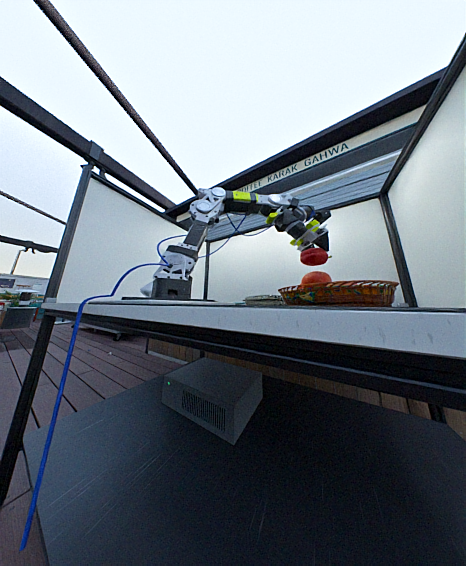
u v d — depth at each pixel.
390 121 1.008
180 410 0.630
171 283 0.352
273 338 0.109
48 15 1.288
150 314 0.180
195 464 0.429
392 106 0.950
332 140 1.149
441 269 0.547
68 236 0.655
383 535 0.300
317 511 0.334
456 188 0.459
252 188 1.518
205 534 0.299
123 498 0.353
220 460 0.441
